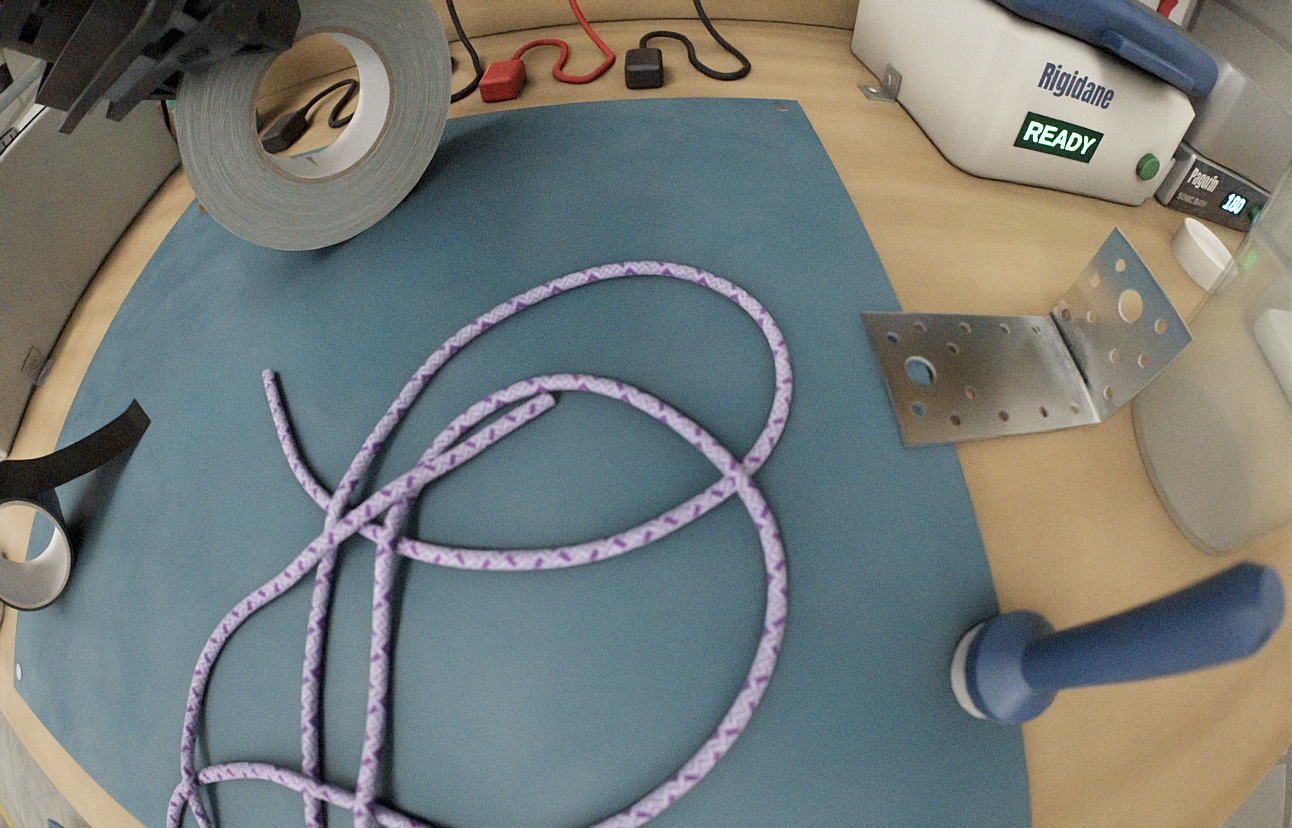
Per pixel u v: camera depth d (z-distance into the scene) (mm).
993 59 190
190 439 135
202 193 122
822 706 103
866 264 192
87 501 108
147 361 156
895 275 193
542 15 376
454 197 216
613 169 227
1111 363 145
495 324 170
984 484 140
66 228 165
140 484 120
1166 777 72
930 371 165
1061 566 122
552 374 158
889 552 126
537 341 166
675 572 123
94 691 63
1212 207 257
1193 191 247
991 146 225
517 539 126
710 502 130
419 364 159
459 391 153
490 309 174
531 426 147
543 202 211
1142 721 87
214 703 83
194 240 212
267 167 144
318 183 169
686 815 87
